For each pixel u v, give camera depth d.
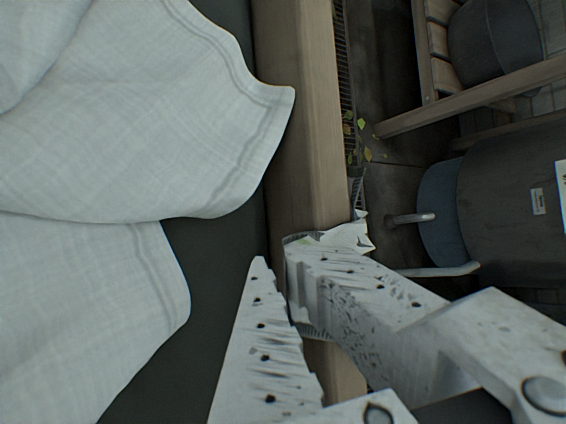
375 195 1.575
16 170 0.098
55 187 0.106
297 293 0.116
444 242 1.454
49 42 0.106
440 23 1.481
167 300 0.119
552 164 1.136
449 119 1.985
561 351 0.061
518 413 0.055
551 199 1.122
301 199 0.144
